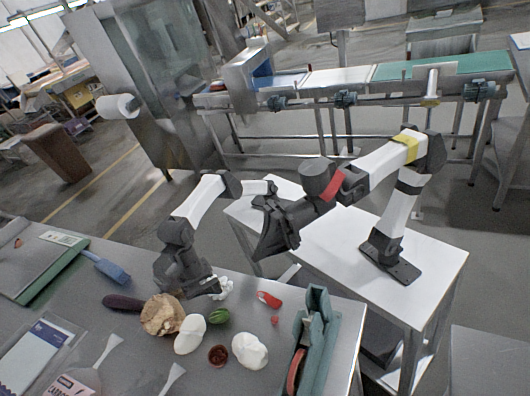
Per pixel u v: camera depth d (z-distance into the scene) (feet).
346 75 7.102
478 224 6.340
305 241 3.497
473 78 5.659
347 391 2.172
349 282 2.953
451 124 9.297
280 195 4.260
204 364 2.584
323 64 16.564
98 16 6.986
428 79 5.848
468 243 6.062
